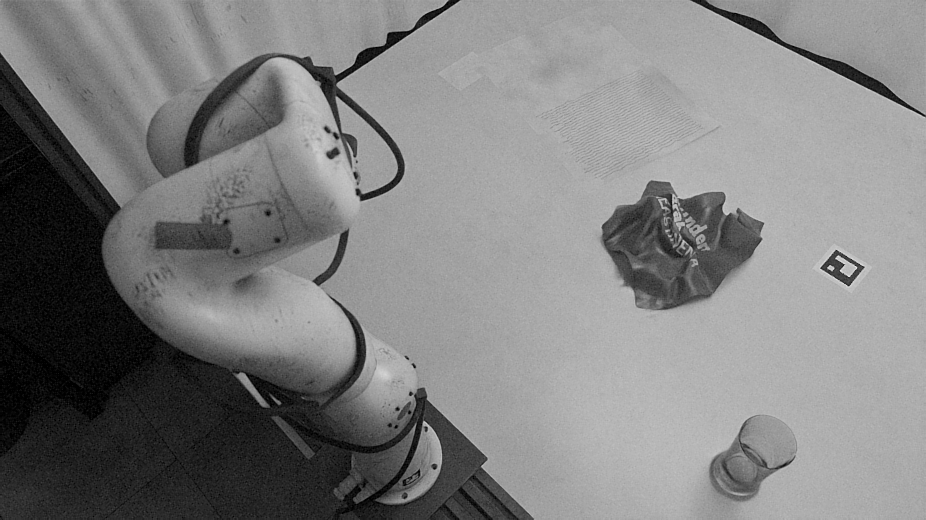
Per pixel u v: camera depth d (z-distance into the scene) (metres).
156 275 0.444
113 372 1.807
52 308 1.544
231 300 0.479
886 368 1.037
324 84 0.593
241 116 0.522
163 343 0.470
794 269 1.138
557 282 1.149
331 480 0.944
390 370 0.691
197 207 0.441
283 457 1.772
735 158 1.273
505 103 1.380
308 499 1.711
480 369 1.071
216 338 0.463
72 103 1.092
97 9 1.016
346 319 0.576
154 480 1.757
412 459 0.850
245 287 0.498
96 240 1.519
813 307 1.099
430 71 1.443
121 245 0.444
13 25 0.963
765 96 1.353
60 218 1.422
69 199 1.411
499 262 1.176
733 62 1.409
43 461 1.800
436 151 1.321
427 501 0.922
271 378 0.522
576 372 1.060
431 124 1.360
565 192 1.251
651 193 1.216
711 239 1.167
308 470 1.750
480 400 1.044
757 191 1.229
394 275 1.173
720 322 1.093
